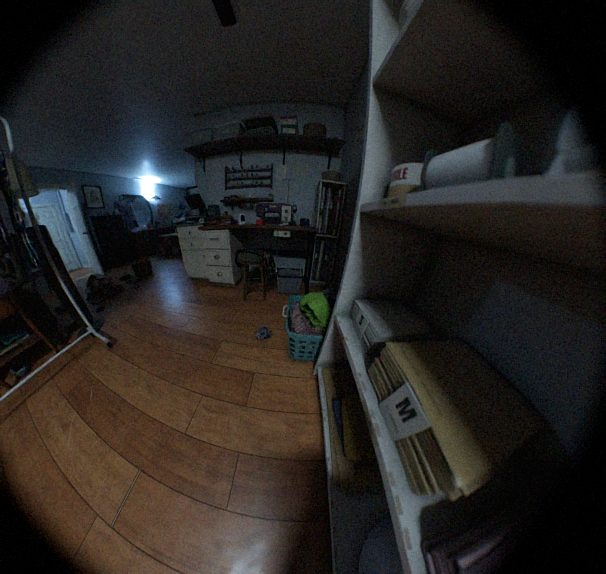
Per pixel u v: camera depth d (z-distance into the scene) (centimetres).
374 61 11.9
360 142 82.0
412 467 8.9
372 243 35.6
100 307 87.6
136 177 227.1
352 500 18.0
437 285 32.1
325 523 16.5
